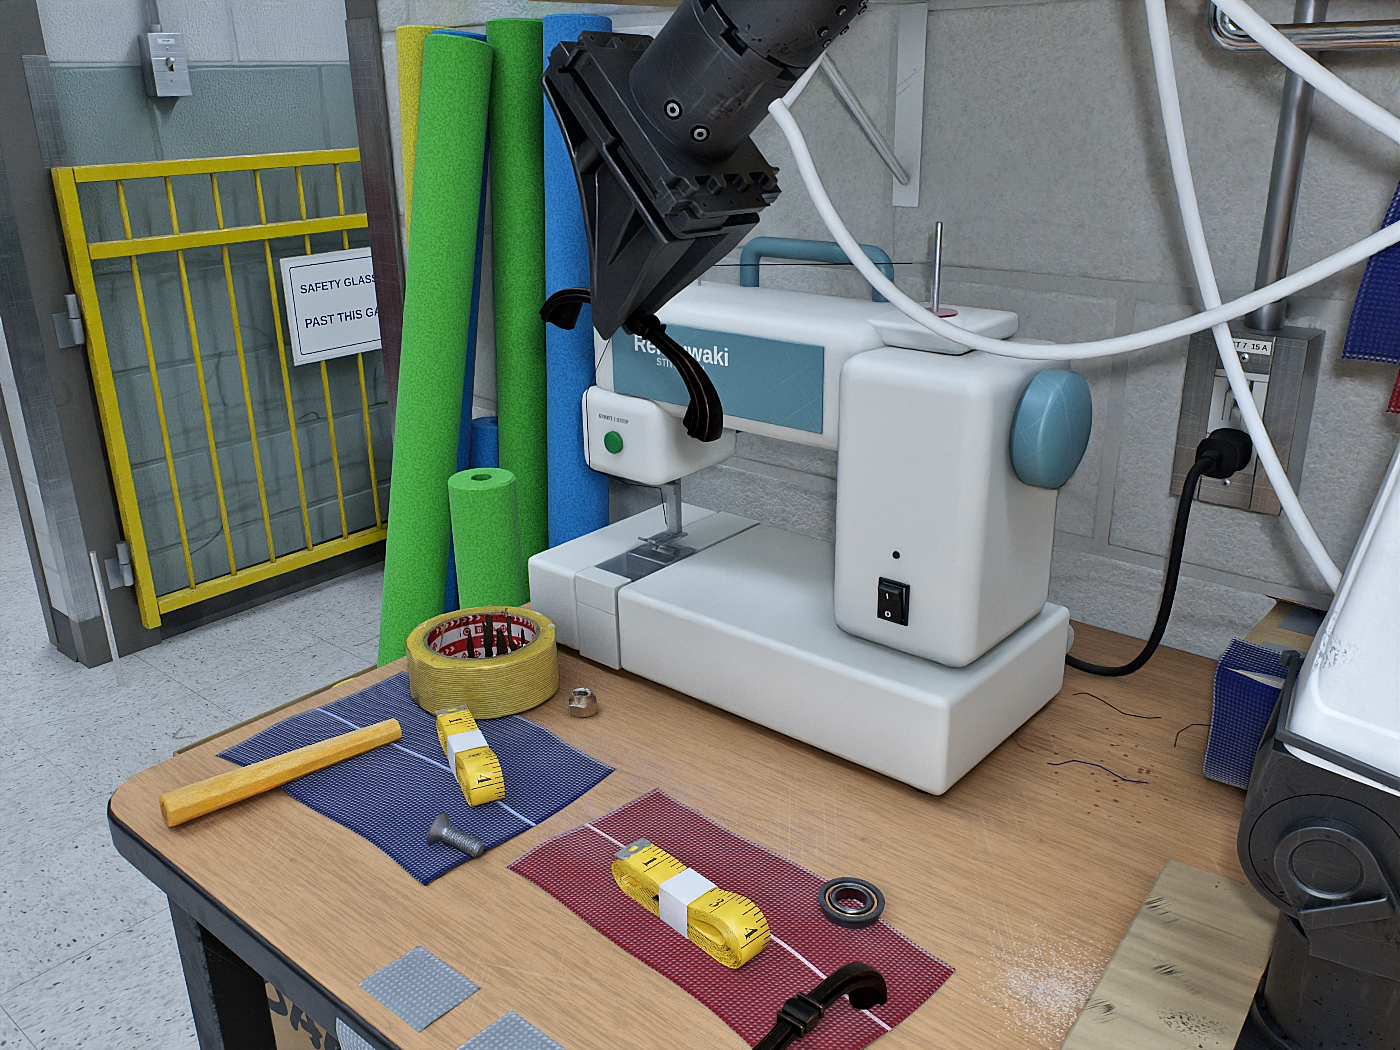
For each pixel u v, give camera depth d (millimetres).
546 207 1108
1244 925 576
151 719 2306
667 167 489
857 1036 532
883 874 643
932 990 559
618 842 674
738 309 762
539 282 1166
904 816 693
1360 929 437
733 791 721
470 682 793
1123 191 826
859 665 718
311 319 2678
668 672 823
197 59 2428
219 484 2605
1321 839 434
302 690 2404
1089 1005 529
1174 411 846
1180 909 588
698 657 798
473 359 1235
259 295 2646
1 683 2460
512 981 572
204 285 2544
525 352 1181
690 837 675
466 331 1150
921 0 867
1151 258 826
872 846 666
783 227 1024
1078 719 792
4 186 2187
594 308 568
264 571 2725
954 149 900
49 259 2275
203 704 2358
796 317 733
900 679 700
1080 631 916
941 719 679
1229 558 849
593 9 1095
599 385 855
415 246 1114
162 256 2463
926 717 684
